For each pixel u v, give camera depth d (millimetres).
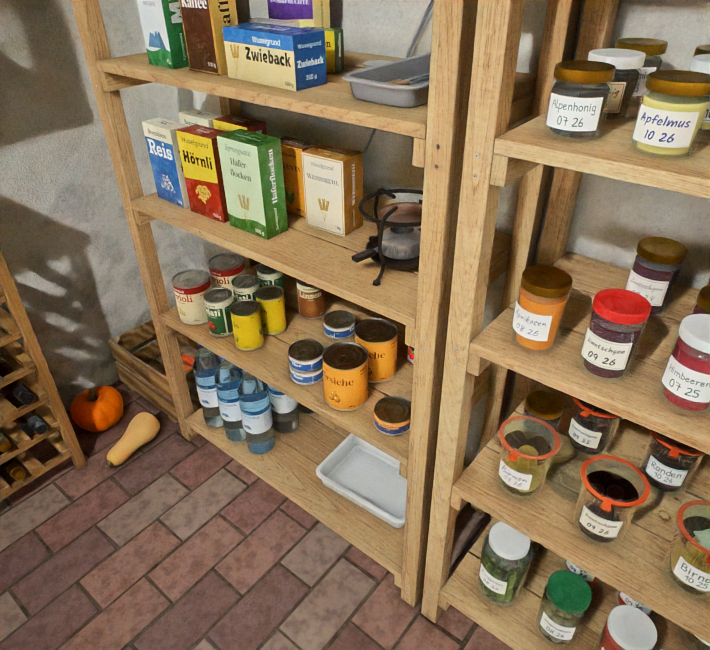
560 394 1313
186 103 1767
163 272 2167
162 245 2126
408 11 1160
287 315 1604
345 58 1212
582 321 953
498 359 888
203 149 1227
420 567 1341
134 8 1726
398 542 1458
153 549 1568
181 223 1315
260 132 1296
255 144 1125
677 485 1049
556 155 689
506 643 1224
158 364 2196
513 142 717
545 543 1006
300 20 1194
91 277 1940
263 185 1162
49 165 1712
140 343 2143
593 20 911
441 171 803
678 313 968
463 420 1023
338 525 1503
